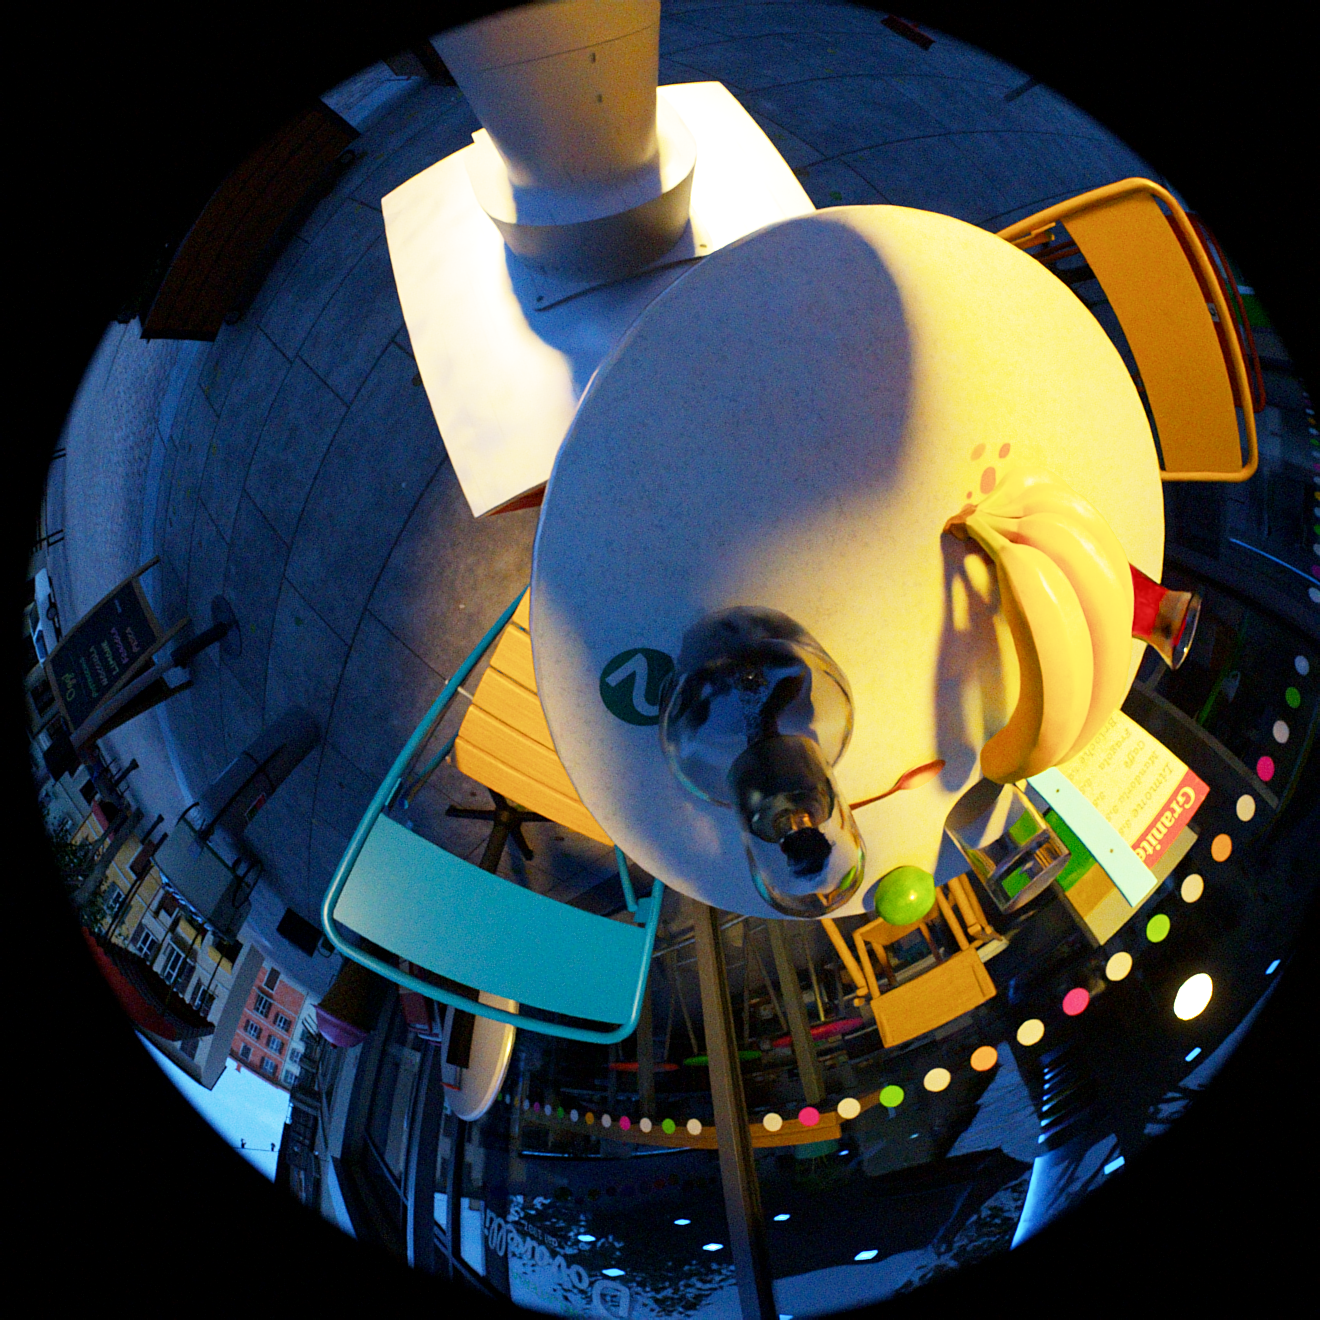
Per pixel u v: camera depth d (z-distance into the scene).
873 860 0.274
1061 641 0.096
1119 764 0.171
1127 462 0.134
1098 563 0.089
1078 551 0.094
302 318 0.398
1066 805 0.158
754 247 0.097
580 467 0.137
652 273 0.163
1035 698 0.114
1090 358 0.103
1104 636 0.096
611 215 0.096
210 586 0.679
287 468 0.615
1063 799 0.162
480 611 0.895
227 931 0.905
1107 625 0.093
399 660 0.928
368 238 0.335
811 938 1.922
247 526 0.645
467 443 0.202
